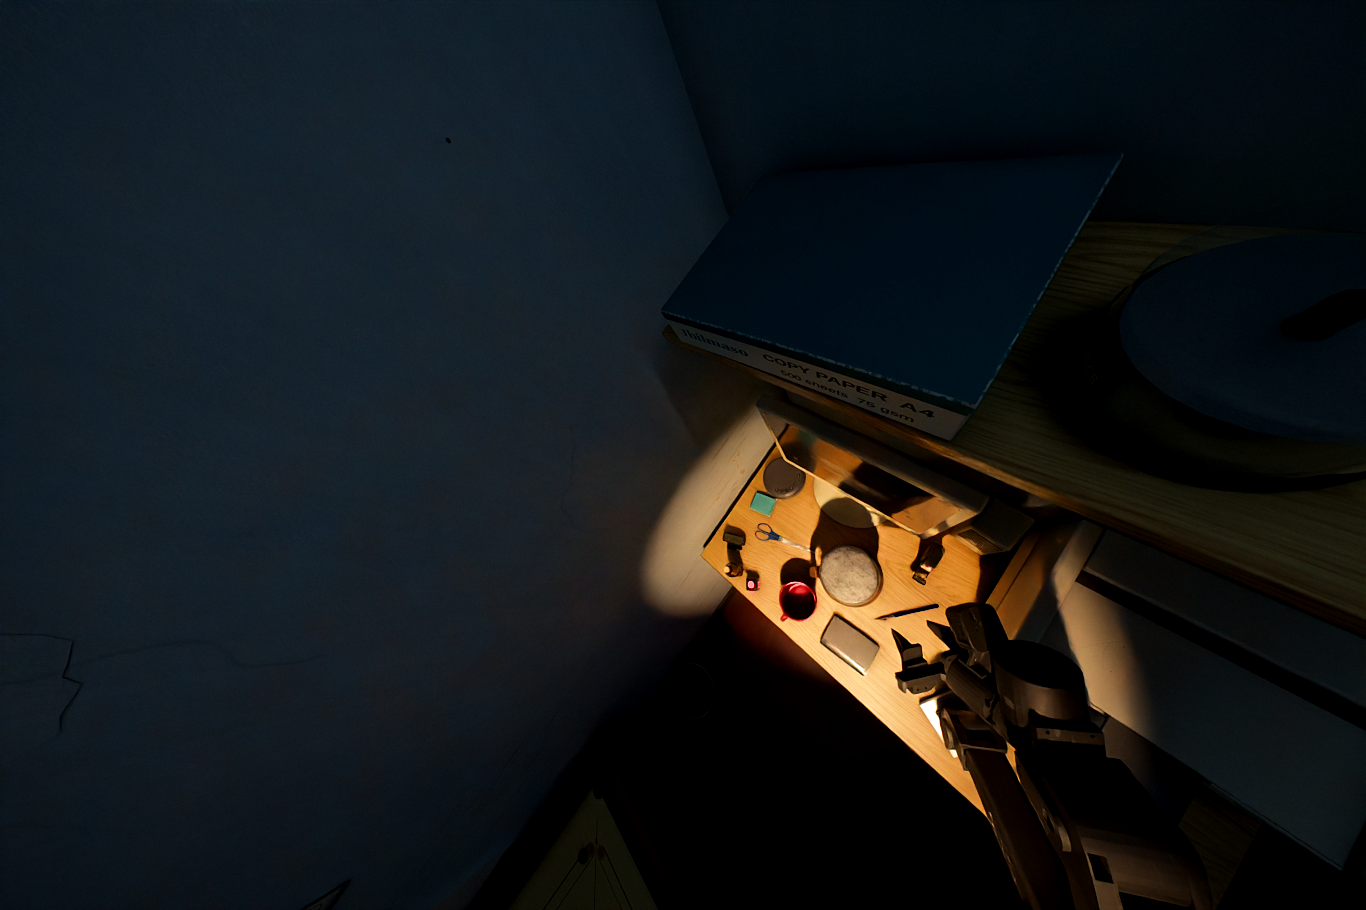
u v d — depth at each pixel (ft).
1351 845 0.987
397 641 1.245
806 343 0.745
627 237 1.162
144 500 0.647
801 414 1.667
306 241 0.649
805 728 4.020
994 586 1.983
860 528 2.484
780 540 2.711
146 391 0.591
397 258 0.761
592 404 1.413
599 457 1.596
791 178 1.010
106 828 0.839
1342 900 1.521
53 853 0.782
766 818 3.846
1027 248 0.600
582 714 2.995
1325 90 0.448
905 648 1.265
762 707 4.312
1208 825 1.376
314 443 0.807
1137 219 0.679
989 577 2.037
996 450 0.642
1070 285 0.691
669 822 4.267
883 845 3.337
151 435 0.618
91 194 0.474
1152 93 0.539
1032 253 0.592
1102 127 0.604
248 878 1.232
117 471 0.607
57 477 0.562
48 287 0.482
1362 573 0.405
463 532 1.242
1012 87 0.632
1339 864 0.985
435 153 0.723
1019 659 0.916
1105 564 1.427
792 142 0.997
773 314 0.823
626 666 3.231
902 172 0.813
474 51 0.689
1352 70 0.426
